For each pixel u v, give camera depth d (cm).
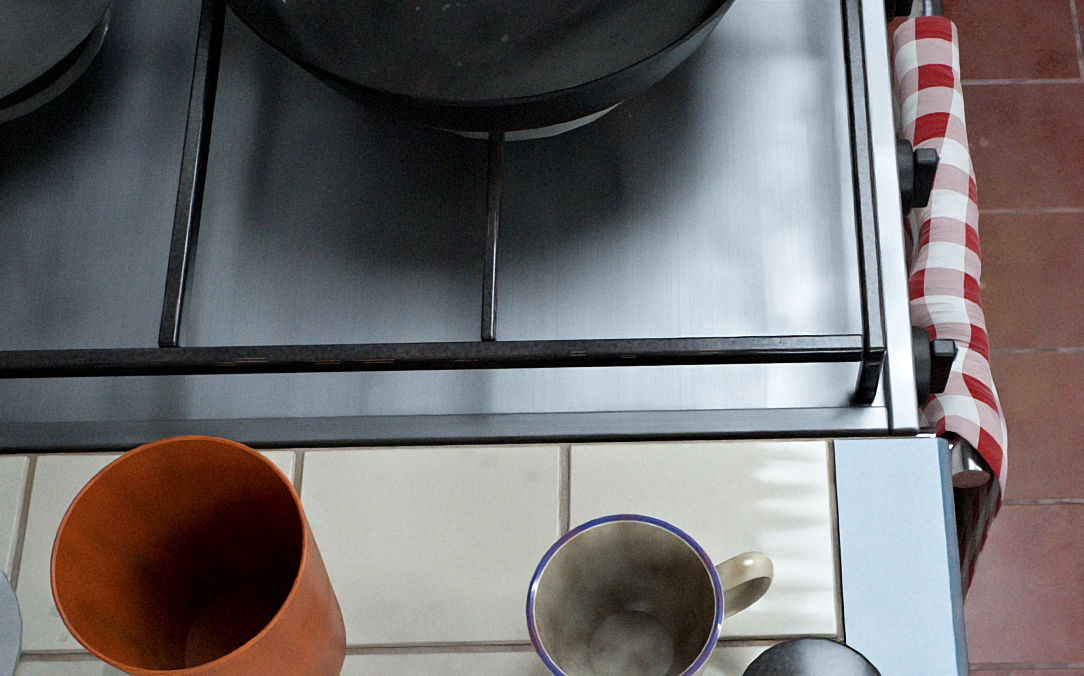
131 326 59.5
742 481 54.1
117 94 63.6
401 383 58.5
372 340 59.2
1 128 63.0
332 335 59.3
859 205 56.6
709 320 59.5
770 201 61.5
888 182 61.0
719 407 58.0
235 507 48.3
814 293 59.9
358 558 53.1
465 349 54.3
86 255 60.7
